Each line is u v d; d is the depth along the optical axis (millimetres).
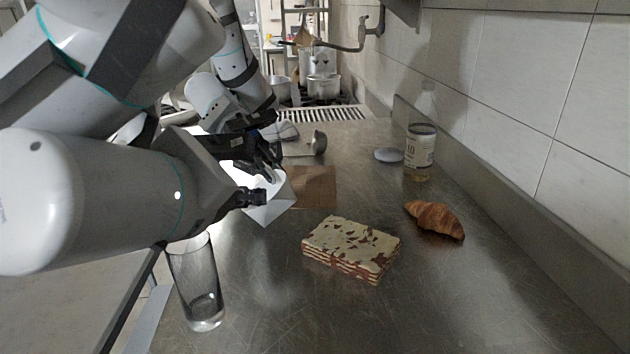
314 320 536
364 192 888
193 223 346
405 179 946
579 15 530
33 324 495
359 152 1122
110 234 241
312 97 2060
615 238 496
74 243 215
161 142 354
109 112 263
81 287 558
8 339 474
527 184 674
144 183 268
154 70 252
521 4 655
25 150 209
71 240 212
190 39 246
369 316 540
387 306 556
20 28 234
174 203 304
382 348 490
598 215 521
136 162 272
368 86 1904
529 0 634
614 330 484
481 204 804
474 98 842
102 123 269
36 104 240
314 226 760
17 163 209
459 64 902
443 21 974
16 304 530
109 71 239
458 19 891
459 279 605
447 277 610
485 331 510
